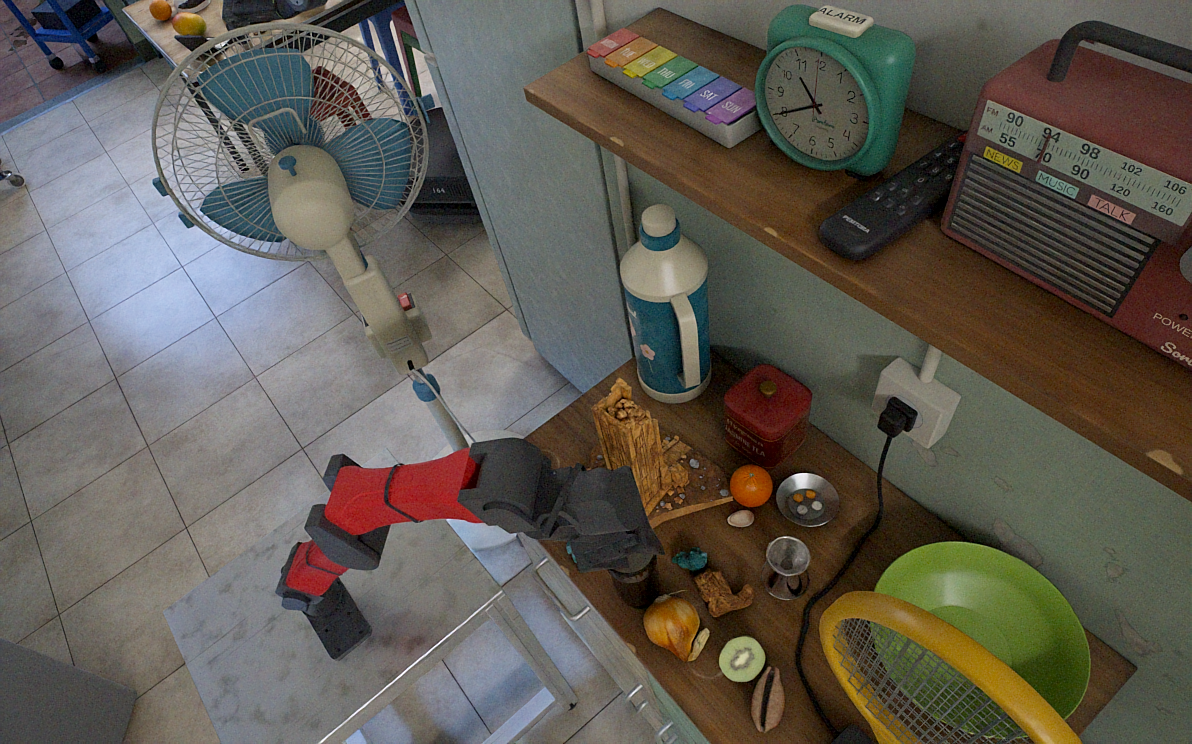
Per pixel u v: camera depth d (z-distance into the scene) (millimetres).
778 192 627
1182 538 709
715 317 1195
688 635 937
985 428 838
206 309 2784
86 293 2980
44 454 2484
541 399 2245
